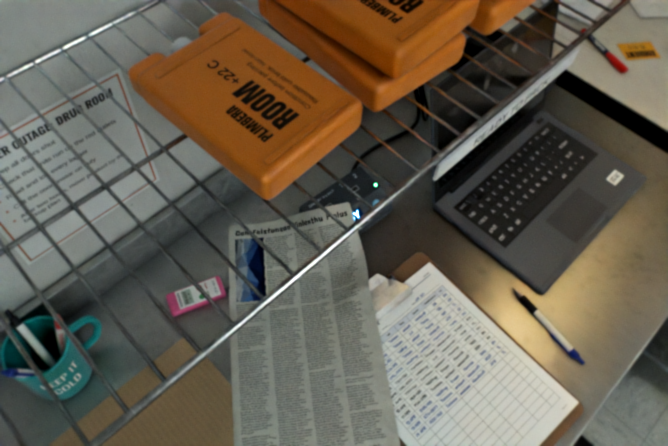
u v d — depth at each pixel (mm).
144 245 824
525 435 727
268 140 428
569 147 992
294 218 877
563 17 1211
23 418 727
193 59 474
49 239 412
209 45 482
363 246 884
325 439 721
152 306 818
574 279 863
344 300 816
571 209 919
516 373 772
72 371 705
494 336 801
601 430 1622
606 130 1034
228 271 853
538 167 964
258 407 741
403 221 911
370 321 796
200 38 489
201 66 470
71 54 569
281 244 879
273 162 416
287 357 781
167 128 737
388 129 1020
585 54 1148
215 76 464
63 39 552
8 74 504
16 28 512
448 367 775
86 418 726
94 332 754
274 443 716
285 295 833
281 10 517
